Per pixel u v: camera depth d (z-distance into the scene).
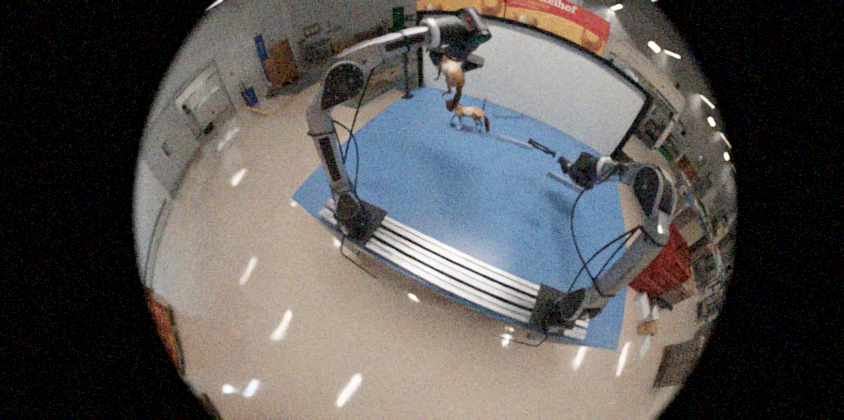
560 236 0.550
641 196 0.159
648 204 0.143
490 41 0.695
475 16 0.196
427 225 0.567
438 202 0.611
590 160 0.328
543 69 0.685
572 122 0.823
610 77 0.476
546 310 0.383
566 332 0.360
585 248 0.524
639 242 0.164
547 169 0.717
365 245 0.506
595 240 0.539
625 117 0.566
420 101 0.986
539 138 0.839
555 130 0.906
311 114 0.216
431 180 0.660
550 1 0.377
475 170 0.691
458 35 0.215
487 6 0.579
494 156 0.738
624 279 0.187
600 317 0.388
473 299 0.427
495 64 0.800
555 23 0.479
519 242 0.541
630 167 0.196
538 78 0.742
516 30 0.578
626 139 0.634
